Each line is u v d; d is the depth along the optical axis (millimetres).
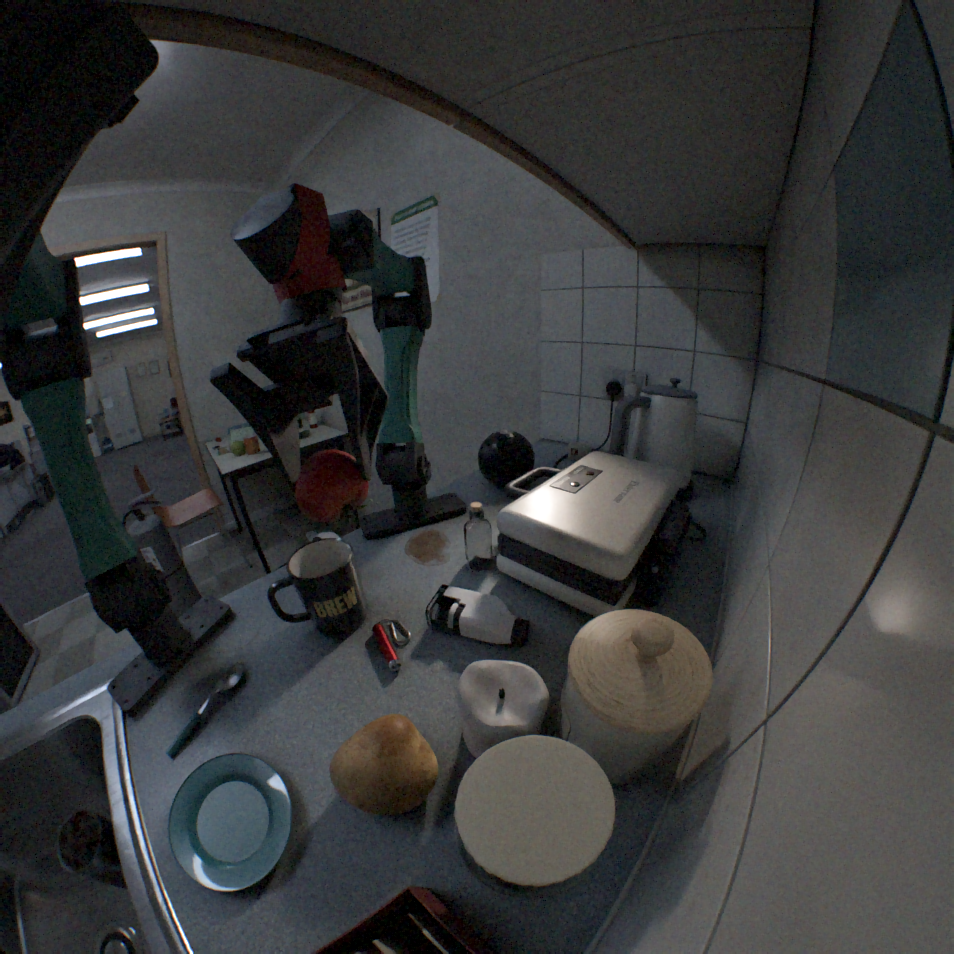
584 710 172
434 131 844
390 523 569
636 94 169
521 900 118
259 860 112
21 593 975
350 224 248
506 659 328
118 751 141
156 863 76
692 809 126
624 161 294
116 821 85
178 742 177
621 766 172
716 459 733
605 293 764
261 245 171
